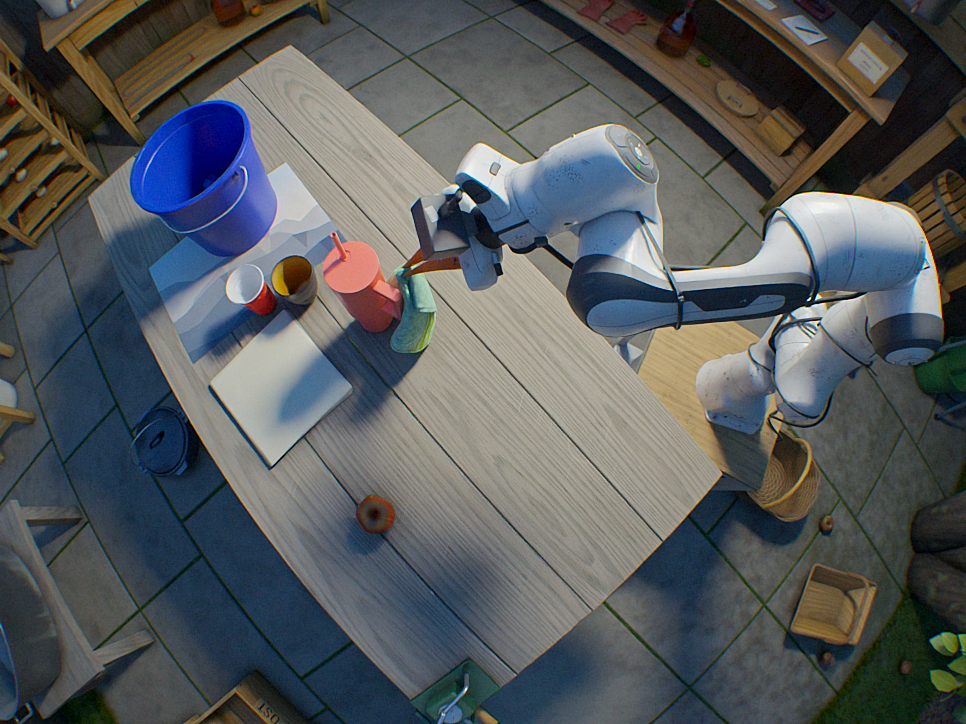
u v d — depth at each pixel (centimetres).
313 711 131.2
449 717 63.7
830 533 153.4
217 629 137.2
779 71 181.8
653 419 85.6
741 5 123.4
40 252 174.0
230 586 142.2
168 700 126.2
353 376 85.8
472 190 47.2
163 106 199.0
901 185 143.6
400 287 74.3
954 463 161.9
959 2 72.3
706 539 153.1
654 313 42.9
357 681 135.7
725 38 192.6
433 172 97.9
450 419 84.5
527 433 84.3
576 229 49.8
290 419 82.3
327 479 80.7
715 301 40.7
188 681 129.8
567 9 194.3
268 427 81.7
